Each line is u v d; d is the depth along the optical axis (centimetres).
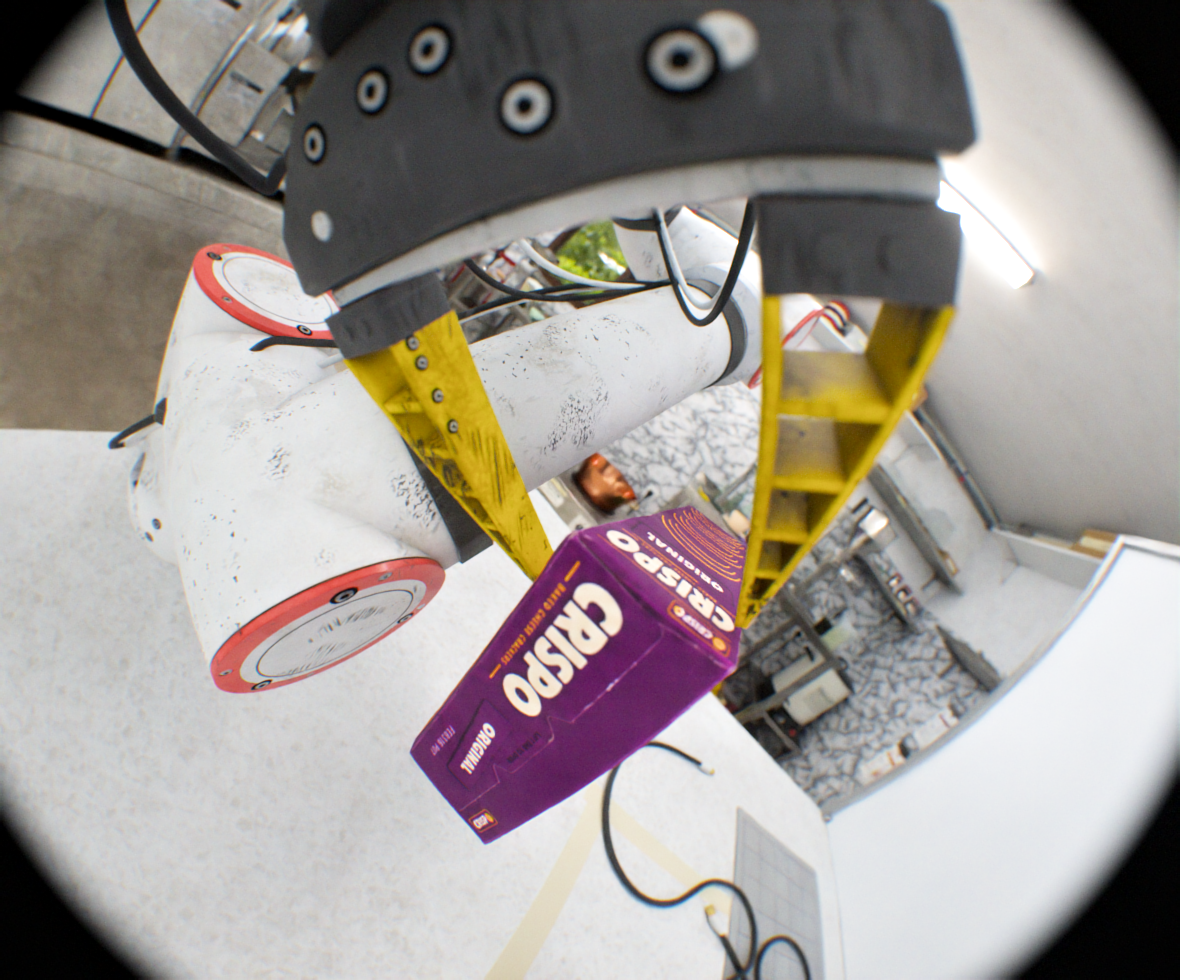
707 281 27.2
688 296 21.7
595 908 18.2
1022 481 107.8
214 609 7.9
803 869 33.5
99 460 14.7
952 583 141.0
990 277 69.4
